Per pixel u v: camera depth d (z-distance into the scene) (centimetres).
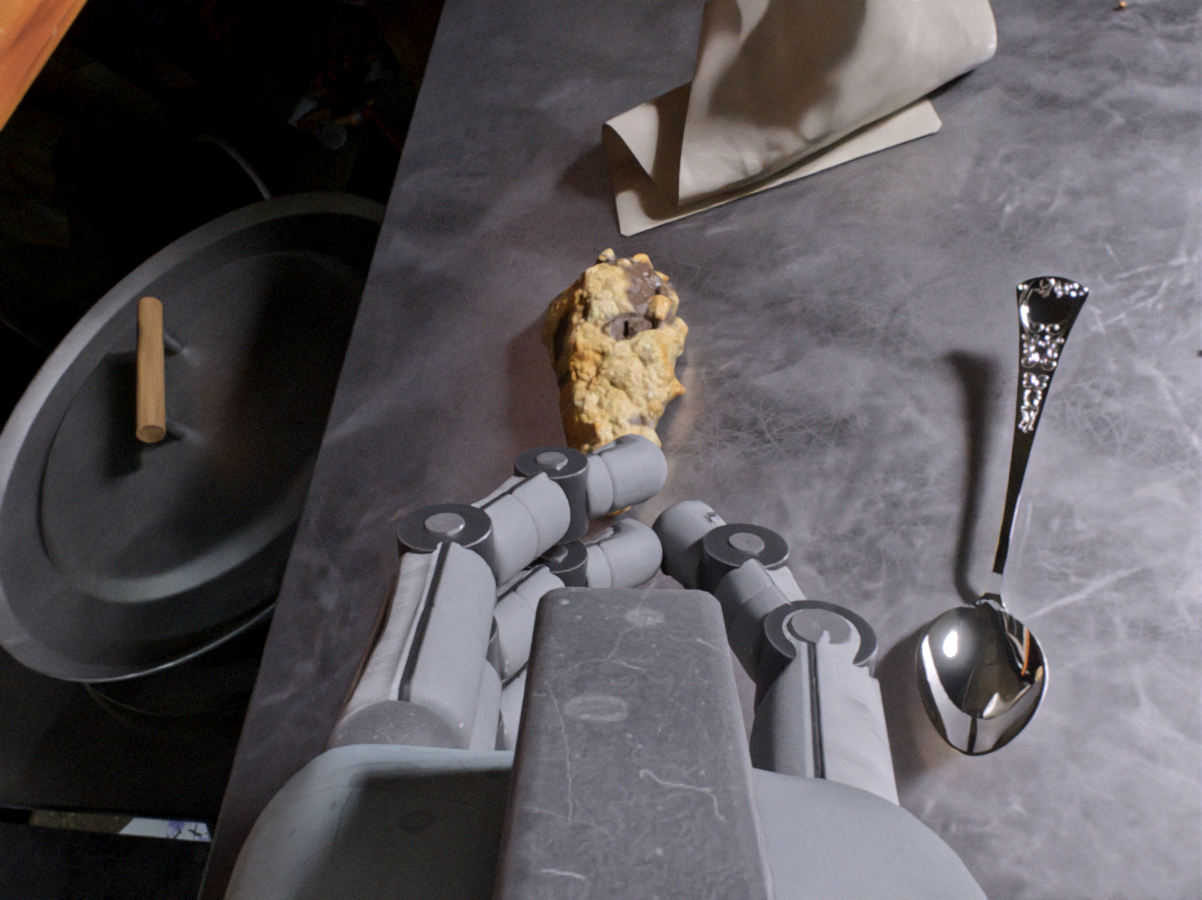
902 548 22.9
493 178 37.9
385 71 111.6
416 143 41.6
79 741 68.6
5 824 49.1
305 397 62.8
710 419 27.2
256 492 59.8
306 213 79.0
